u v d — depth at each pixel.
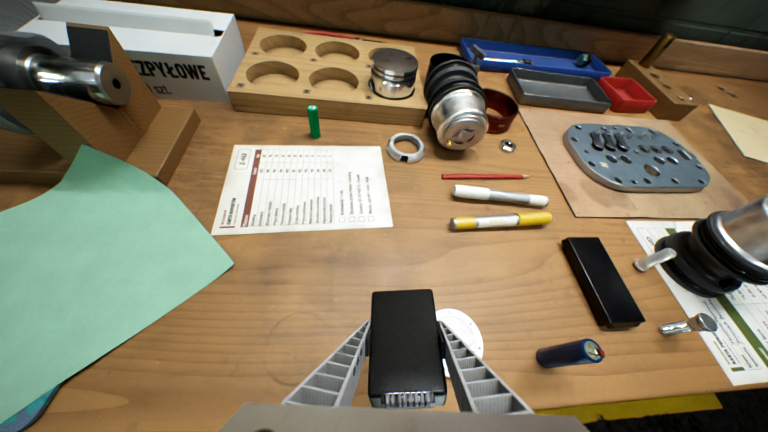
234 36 0.442
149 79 0.382
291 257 0.296
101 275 0.252
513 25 0.627
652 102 0.562
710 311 0.329
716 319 0.324
